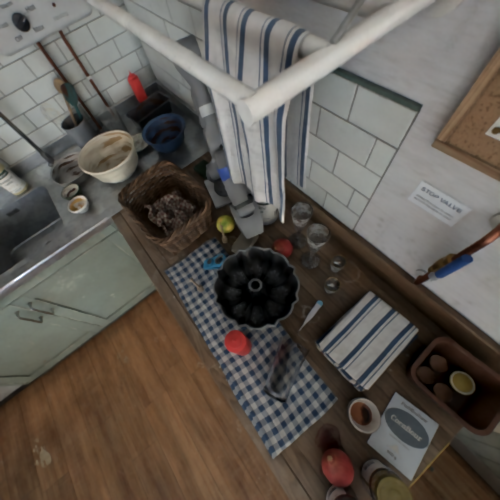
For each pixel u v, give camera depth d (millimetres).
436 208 493
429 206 503
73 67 1113
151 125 1152
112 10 383
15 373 1457
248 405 679
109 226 1129
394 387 649
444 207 478
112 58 1175
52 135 1240
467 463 1210
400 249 652
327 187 722
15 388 1547
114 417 1541
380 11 267
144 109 1292
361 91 460
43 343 1425
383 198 590
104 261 1273
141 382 1605
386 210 606
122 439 1482
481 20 296
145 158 1185
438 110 389
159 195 1043
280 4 493
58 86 1121
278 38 284
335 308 756
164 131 1197
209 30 367
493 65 299
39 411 1625
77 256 1135
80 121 1226
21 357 1392
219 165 721
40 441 1547
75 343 1610
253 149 471
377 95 441
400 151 482
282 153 391
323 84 517
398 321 654
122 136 1106
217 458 1371
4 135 1129
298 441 631
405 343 629
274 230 907
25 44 808
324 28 452
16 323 1198
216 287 754
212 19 352
